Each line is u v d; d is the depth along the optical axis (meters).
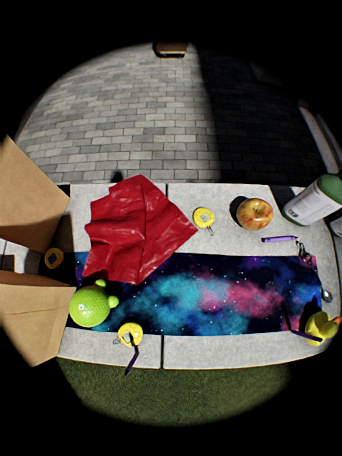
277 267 0.357
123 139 1.519
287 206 0.369
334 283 0.344
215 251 0.373
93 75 1.909
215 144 1.480
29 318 0.229
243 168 1.400
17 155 0.249
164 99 1.681
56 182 1.401
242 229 0.387
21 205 0.283
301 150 1.463
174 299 0.342
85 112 1.661
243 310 0.334
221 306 0.337
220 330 0.324
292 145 1.480
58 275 0.360
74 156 1.479
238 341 0.319
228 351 0.314
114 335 0.327
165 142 1.495
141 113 1.620
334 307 0.328
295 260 0.360
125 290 0.349
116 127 1.570
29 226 0.311
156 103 1.663
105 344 0.322
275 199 0.408
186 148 1.470
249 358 0.309
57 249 0.364
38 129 1.626
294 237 0.370
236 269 0.358
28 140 1.584
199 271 0.358
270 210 0.329
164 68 1.887
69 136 1.560
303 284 0.343
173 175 1.390
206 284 0.350
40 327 0.255
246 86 1.759
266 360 0.306
